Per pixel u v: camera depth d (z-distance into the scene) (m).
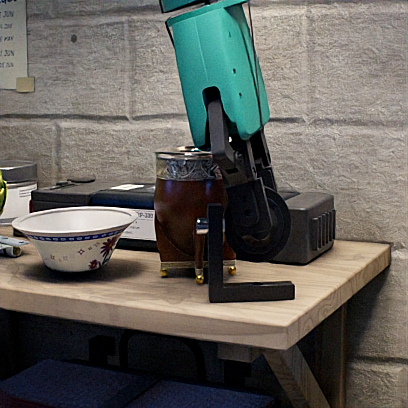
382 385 1.023
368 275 0.913
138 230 0.975
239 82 0.702
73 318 0.797
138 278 0.856
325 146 1.021
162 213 0.828
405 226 0.987
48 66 1.191
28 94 1.213
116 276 0.865
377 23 0.973
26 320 1.264
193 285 0.826
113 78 1.145
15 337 1.267
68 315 0.799
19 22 1.204
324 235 0.926
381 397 1.025
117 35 1.134
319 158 1.026
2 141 1.245
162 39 1.104
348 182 1.013
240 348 0.774
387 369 1.017
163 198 0.823
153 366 1.170
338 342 1.019
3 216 1.142
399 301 1.001
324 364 1.031
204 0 0.733
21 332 1.272
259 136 0.765
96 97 1.161
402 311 1.001
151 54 1.114
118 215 0.910
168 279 0.850
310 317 0.750
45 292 0.810
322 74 1.011
